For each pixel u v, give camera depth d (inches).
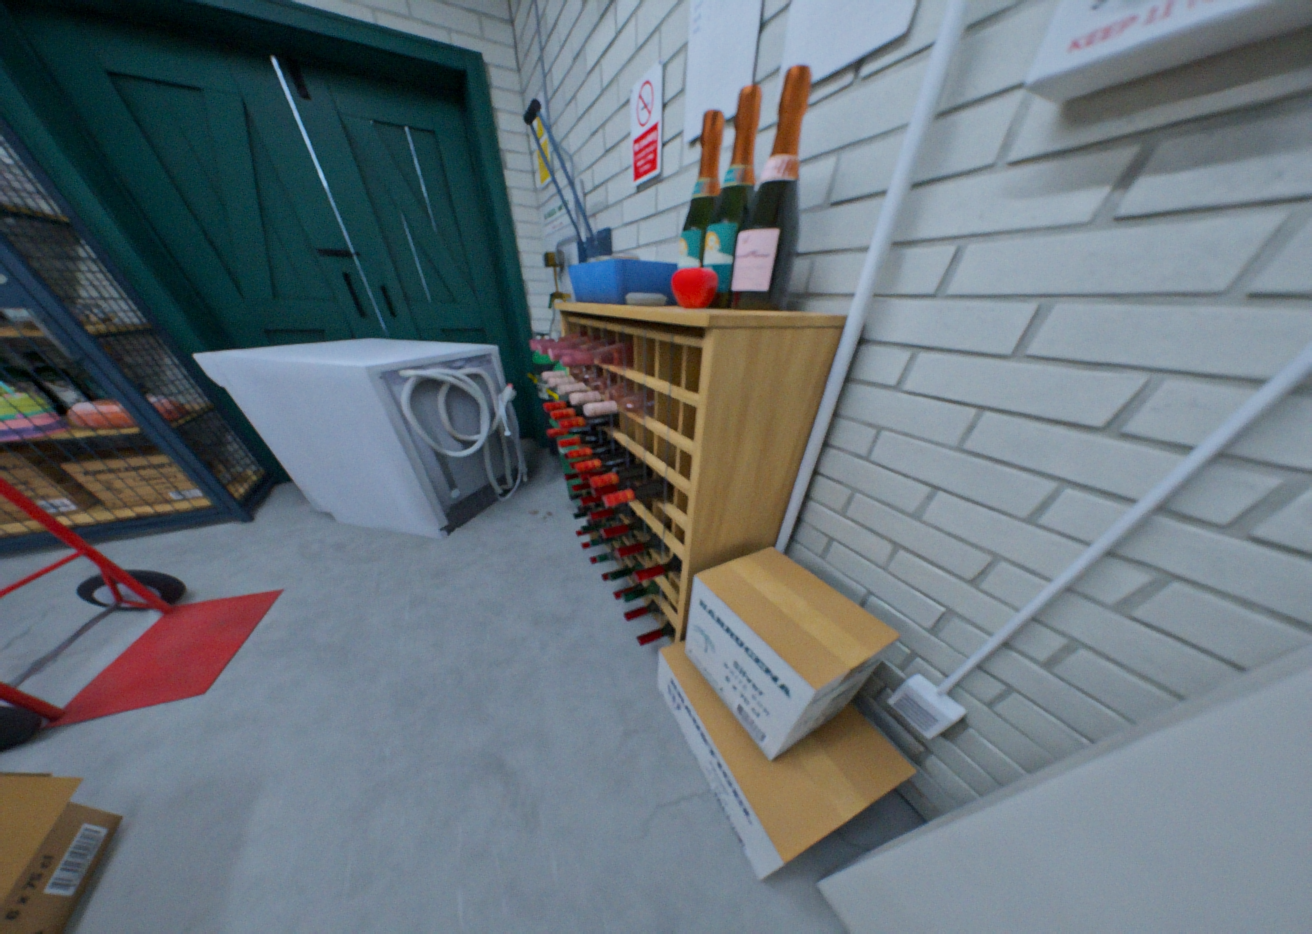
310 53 52.51
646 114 33.44
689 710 29.45
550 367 78.32
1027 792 11.25
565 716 35.05
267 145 56.64
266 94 54.09
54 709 33.10
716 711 28.10
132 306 55.12
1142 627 15.43
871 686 29.50
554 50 46.31
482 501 67.34
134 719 33.78
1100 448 14.98
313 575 51.46
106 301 49.13
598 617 46.04
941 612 22.73
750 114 20.07
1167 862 8.86
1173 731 8.15
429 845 26.60
